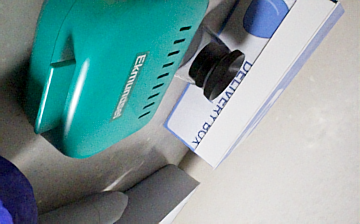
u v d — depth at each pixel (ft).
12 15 0.312
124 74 0.367
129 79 0.385
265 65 0.771
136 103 0.448
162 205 1.105
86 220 0.687
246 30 0.782
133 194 1.085
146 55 0.380
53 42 0.320
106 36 0.302
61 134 0.366
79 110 0.346
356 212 1.328
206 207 1.634
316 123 1.340
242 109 0.822
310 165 1.378
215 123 0.867
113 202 0.803
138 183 1.162
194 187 1.301
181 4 0.369
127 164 0.926
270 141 1.436
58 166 0.591
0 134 0.408
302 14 0.709
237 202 1.554
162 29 0.371
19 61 0.356
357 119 1.271
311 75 1.319
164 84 0.488
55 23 0.314
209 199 1.619
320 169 1.362
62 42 0.315
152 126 0.885
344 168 1.321
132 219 0.980
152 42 0.371
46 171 0.567
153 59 0.402
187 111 0.909
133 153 0.904
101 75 0.329
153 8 0.327
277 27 0.747
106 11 0.299
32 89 0.364
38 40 0.333
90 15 0.300
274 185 1.461
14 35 0.329
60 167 0.600
